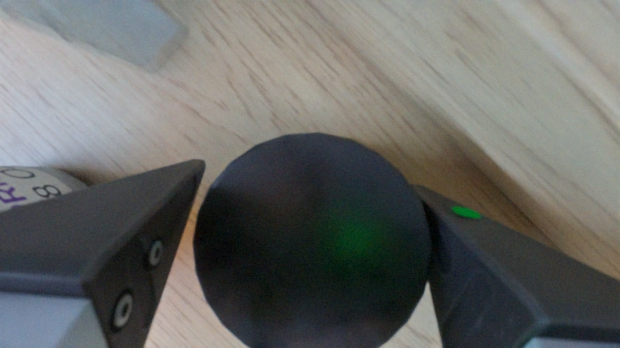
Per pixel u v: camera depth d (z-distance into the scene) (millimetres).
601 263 109
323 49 133
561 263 65
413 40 87
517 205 129
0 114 144
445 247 81
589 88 53
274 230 84
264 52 134
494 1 54
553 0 52
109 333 52
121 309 54
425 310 139
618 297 56
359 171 81
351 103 134
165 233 75
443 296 77
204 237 85
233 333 87
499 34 59
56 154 144
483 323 62
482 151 112
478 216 84
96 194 68
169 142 140
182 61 137
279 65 134
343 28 123
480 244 69
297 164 82
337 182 81
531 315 51
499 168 112
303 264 84
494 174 121
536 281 57
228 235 84
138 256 61
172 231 79
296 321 85
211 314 145
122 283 54
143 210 64
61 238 51
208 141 139
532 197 110
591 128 60
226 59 135
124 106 140
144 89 139
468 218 83
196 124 139
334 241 83
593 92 53
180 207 84
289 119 136
